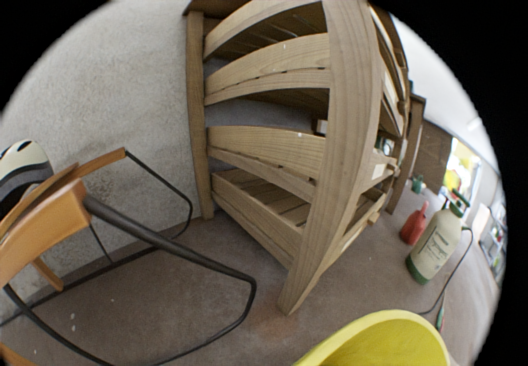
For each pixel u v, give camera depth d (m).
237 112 0.491
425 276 0.306
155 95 0.308
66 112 0.148
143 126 0.354
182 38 0.192
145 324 0.319
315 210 0.179
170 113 0.376
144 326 0.314
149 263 0.478
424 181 2.104
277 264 0.479
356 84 0.065
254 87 0.207
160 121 0.376
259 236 0.412
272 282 0.430
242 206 0.449
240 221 0.475
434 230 0.262
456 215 0.155
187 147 0.484
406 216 0.738
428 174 1.888
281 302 0.340
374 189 0.549
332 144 0.123
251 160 0.319
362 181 0.134
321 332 0.305
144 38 0.129
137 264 0.472
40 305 0.229
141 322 0.321
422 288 0.313
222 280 0.438
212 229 0.614
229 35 0.148
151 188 0.495
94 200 0.071
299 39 0.087
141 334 0.296
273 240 0.388
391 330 0.099
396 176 0.616
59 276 0.366
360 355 0.143
